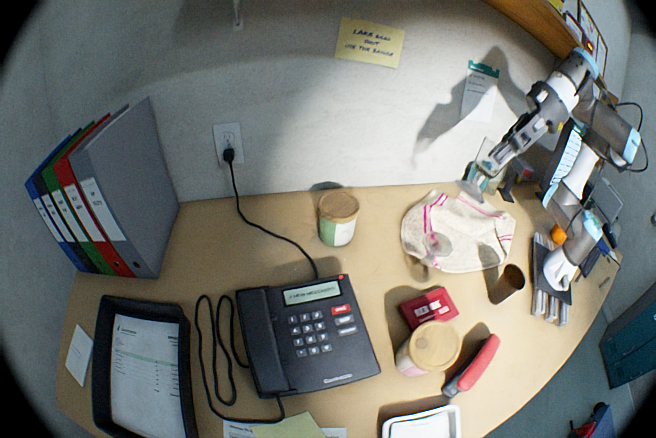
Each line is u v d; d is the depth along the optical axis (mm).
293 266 485
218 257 480
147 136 387
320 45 419
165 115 430
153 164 428
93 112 317
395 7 367
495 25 382
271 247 516
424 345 285
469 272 489
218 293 415
